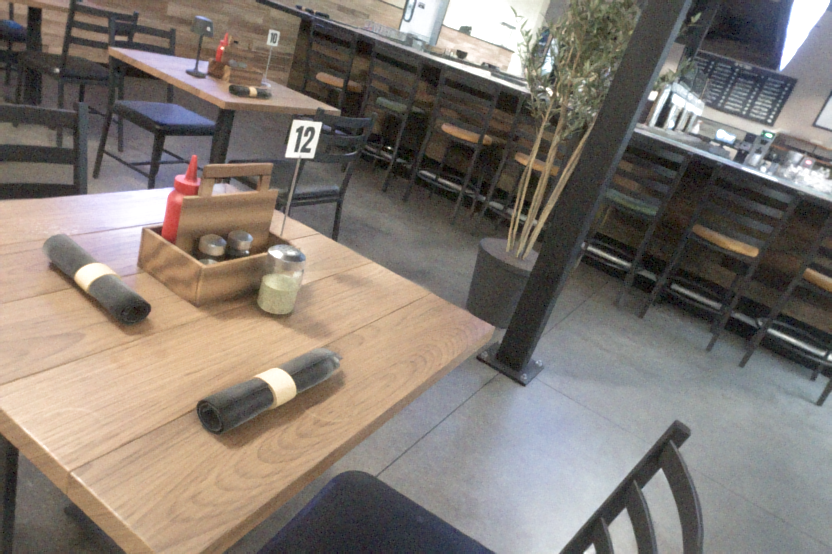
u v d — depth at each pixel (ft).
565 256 7.767
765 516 7.135
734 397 10.125
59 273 2.782
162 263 2.948
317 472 2.218
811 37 42.536
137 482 1.851
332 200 8.875
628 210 12.244
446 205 15.959
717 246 11.530
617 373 9.551
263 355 2.686
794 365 12.686
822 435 9.813
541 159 12.791
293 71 18.131
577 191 7.532
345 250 4.151
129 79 18.035
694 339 12.224
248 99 8.075
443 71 13.628
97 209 3.530
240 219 3.185
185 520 1.780
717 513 6.887
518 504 5.972
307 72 15.880
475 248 13.275
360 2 25.612
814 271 11.282
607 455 7.285
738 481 7.676
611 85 7.097
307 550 2.940
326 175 14.995
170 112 9.928
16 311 2.430
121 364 2.332
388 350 3.072
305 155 3.591
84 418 2.022
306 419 2.374
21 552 4.001
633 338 11.199
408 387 2.814
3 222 3.052
